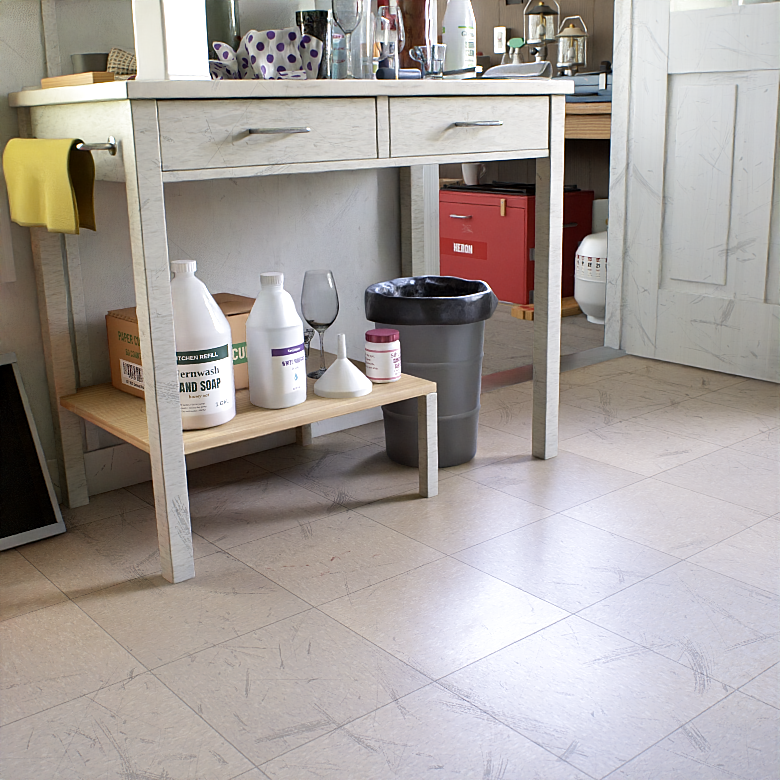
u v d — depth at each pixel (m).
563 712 1.368
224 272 2.317
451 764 1.264
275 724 1.356
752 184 2.865
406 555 1.869
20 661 1.526
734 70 2.835
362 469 2.326
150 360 1.665
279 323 1.893
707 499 2.099
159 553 1.901
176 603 1.703
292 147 1.754
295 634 1.593
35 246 1.989
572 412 2.724
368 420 2.669
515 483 2.217
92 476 2.192
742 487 2.159
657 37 3.000
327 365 2.264
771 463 2.299
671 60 2.980
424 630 1.596
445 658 1.513
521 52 4.460
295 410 1.926
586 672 1.464
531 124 2.117
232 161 1.685
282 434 2.499
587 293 3.784
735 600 1.665
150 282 1.629
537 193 2.218
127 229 2.144
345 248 2.524
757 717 1.342
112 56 1.837
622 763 1.256
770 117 2.783
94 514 2.095
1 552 1.917
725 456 2.353
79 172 1.689
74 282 2.088
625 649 1.524
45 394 2.100
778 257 2.863
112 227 2.122
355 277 2.562
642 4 3.015
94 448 2.191
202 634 1.598
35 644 1.576
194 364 1.778
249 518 2.058
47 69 1.965
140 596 1.730
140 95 1.539
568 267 4.264
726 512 2.029
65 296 2.028
